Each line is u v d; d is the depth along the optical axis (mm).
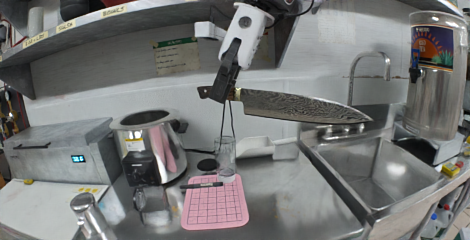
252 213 477
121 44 716
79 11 446
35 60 673
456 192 753
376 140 836
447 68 421
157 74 771
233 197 538
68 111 783
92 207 380
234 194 551
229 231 423
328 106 233
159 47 736
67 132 575
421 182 558
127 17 475
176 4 442
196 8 505
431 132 521
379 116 889
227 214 474
